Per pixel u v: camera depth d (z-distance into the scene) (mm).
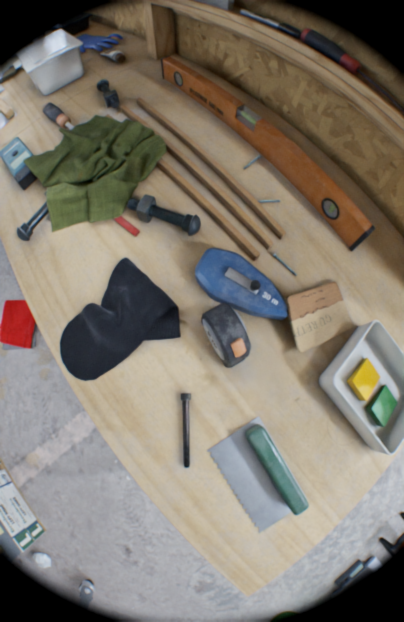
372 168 398
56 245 415
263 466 320
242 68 470
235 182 427
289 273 402
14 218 432
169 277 399
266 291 361
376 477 320
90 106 511
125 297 377
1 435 1085
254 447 311
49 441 1092
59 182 435
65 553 937
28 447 1079
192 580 922
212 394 358
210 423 348
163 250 410
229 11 300
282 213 429
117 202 422
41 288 396
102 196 415
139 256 408
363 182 437
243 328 310
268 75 436
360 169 424
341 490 318
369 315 386
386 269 406
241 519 312
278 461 303
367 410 343
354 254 412
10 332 1210
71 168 436
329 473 326
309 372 365
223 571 289
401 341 374
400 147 307
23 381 1161
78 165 425
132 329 366
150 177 447
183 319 384
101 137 471
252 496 320
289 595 879
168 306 375
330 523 305
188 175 448
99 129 482
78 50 473
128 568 934
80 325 378
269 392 358
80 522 993
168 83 529
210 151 463
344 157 438
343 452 334
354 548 936
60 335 377
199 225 395
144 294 381
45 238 419
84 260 407
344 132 398
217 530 308
